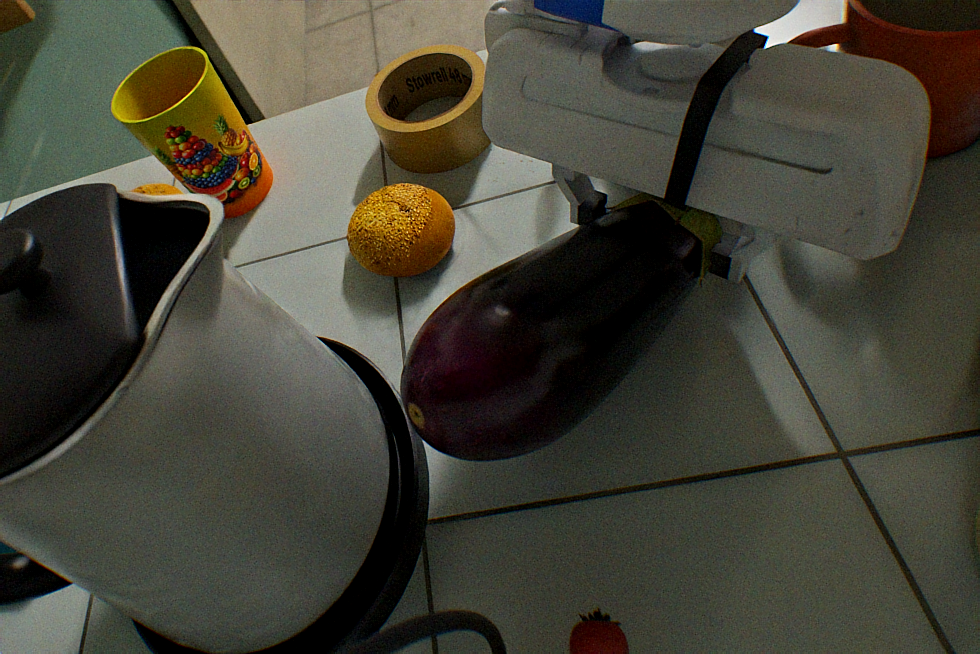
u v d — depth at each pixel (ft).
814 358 1.097
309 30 7.419
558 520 1.073
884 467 0.972
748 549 0.965
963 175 1.206
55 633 1.240
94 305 0.718
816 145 0.899
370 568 1.052
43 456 0.648
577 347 0.964
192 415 0.746
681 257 1.118
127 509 0.727
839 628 0.879
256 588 0.895
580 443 1.137
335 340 1.444
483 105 1.268
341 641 1.003
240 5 5.490
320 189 1.769
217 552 0.826
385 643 0.577
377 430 1.112
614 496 1.068
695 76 0.987
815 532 0.951
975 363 1.016
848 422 1.023
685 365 1.160
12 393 0.672
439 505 1.151
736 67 0.935
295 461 0.888
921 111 0.860
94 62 3.473
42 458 0.647
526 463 1.146
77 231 0.812
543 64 1.122
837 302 1.140
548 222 1.451
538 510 1.093
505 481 1.139
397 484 1.131
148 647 1.096
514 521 1.094
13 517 0.692
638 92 0.988
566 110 1.141
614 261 1.076
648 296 1.063
